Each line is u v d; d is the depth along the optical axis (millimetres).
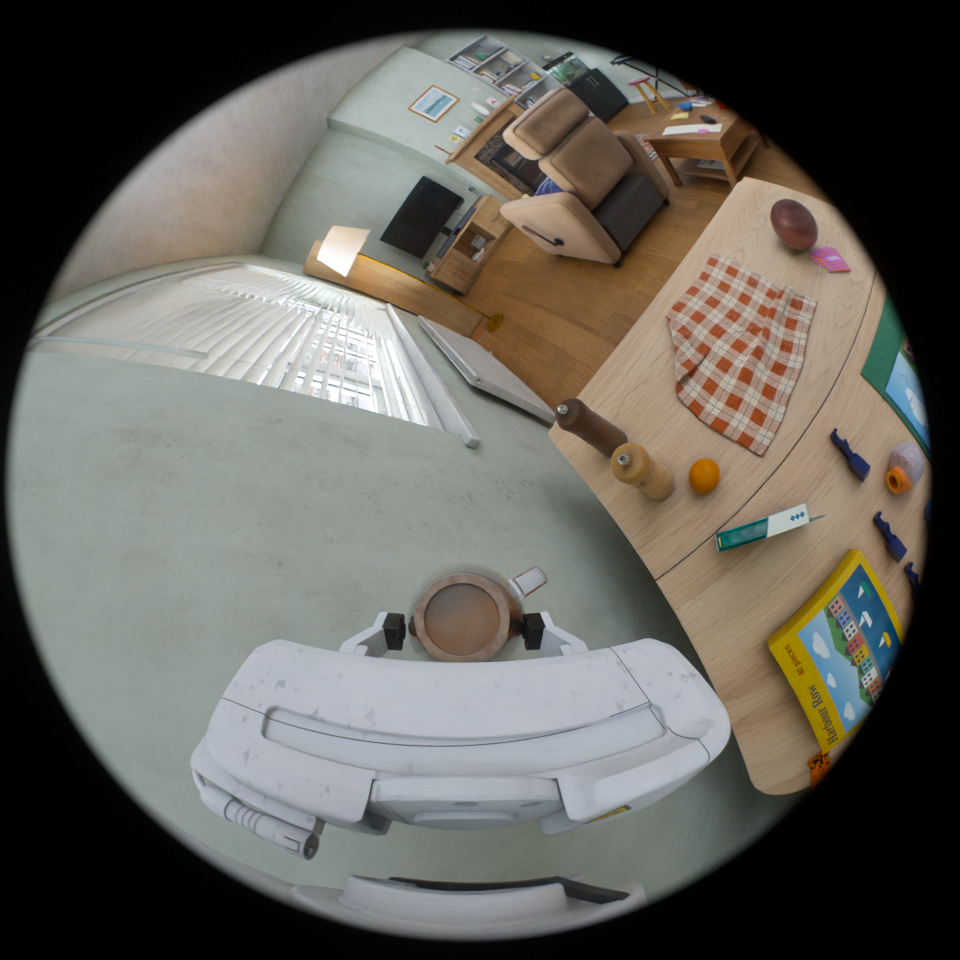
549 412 1205
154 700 58
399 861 56
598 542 639
